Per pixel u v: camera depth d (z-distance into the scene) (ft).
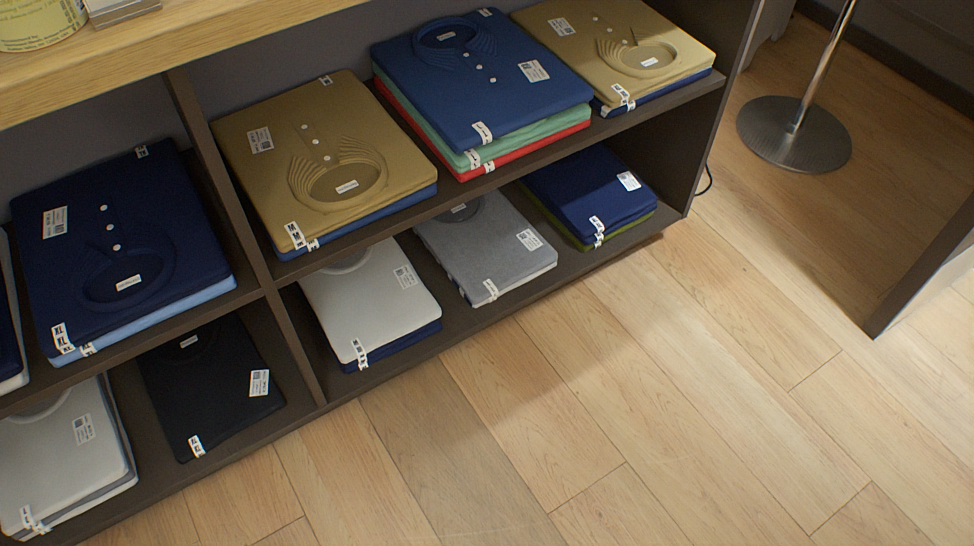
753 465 4.011
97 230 2.868
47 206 2.948
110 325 2.597
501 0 3.963
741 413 4.238
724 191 5.521
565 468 4.019
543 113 3.228
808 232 5.231
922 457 4.017
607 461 4.045
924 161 5.782
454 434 4.165
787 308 4.761
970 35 5.863
